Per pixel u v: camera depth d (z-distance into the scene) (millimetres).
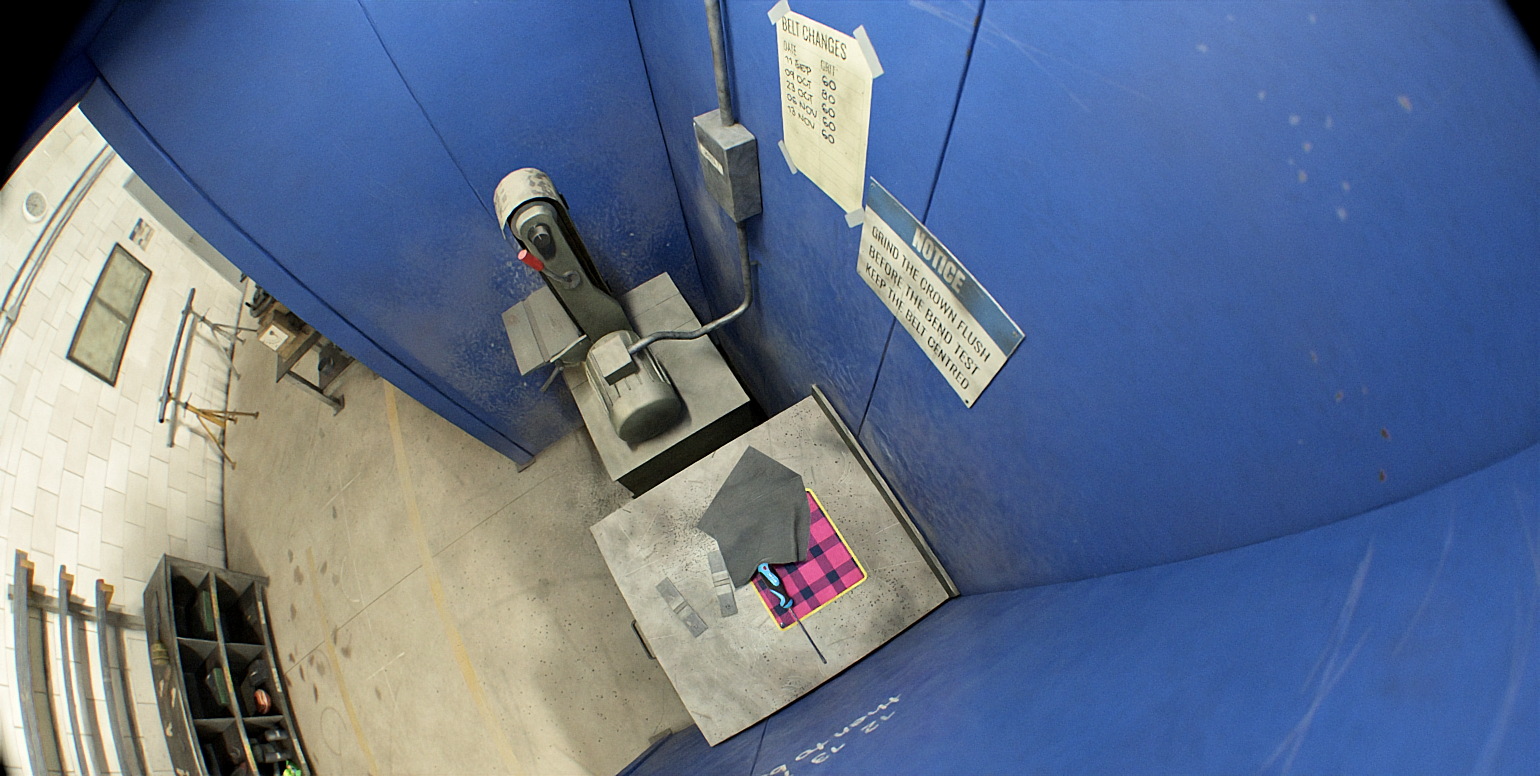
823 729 663
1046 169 294
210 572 1343
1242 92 129
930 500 915
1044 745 267
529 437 1934
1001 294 432
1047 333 404
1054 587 600
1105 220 276
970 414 615
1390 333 116
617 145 1057
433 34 514
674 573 1064
